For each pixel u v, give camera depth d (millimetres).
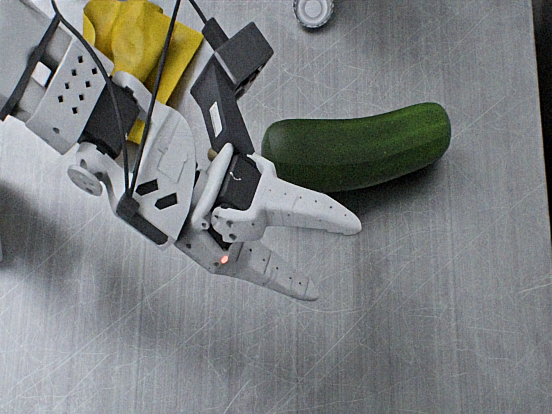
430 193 868
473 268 844
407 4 931
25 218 876
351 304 838
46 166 891
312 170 830
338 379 817
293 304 840
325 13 928
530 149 878
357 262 850
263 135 893
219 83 706
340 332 830
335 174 835
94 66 685
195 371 824
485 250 849
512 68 904
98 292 850
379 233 858
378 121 846
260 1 939
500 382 811
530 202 861
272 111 900
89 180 680
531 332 824
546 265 842
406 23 925
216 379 821
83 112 678
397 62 912
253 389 817
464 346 822
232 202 686
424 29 922
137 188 687
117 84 698
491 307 832
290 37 925
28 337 840
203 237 702
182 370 825
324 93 904
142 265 857
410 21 925
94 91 683
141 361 829
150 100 706
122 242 864
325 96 903
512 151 878
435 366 818
